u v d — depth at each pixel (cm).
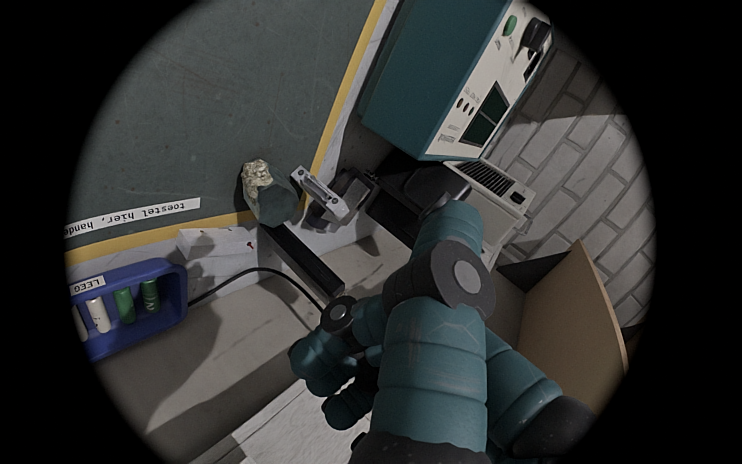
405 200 39.4
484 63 21.5
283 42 17.6
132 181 16.1
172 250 22.6
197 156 18.8
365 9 20.2
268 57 17.6
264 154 23.6
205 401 24.0
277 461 18.6
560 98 62.7
